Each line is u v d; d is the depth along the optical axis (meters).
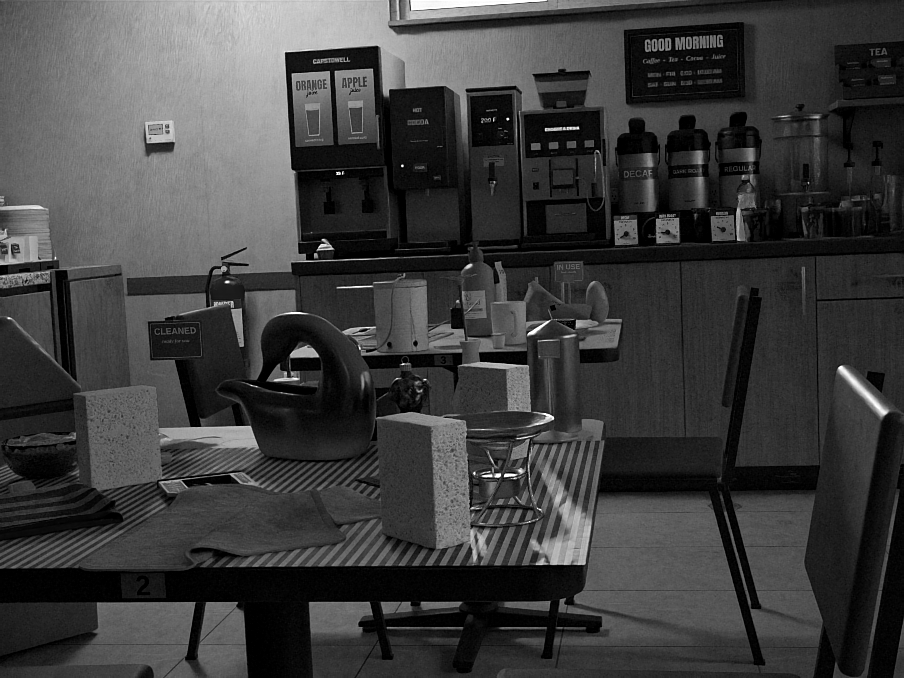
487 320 3.115
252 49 5.354
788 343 4.535
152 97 5.435
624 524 4.250
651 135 4.964
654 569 3.702
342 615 3.399
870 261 4.468
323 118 4.728
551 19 5.167
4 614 3.154
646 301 4.592
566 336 1.671
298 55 4.719
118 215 5.508
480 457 1.472
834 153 5.063
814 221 4.501
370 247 4.795
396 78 4.997
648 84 5.130
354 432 1.541
